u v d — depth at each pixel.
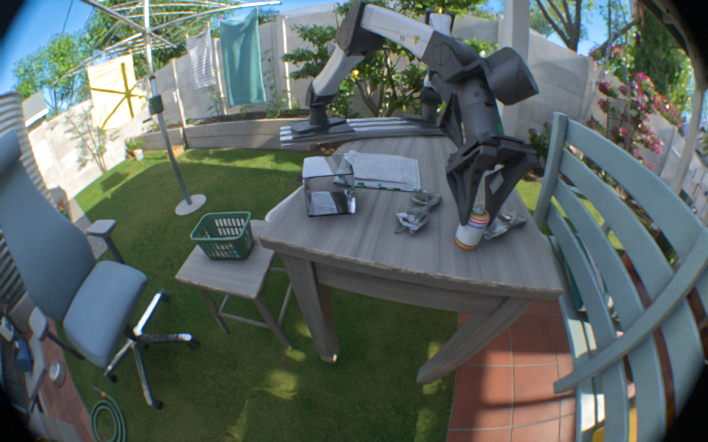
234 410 0.565
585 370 0.207
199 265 0.632
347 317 0.960
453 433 0.485
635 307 0.139
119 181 2.443
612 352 0.148
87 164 2.515
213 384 0.627
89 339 0.277
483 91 0.233
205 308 0.944
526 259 0.272
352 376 0.732
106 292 0.426
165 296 0.911
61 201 1.812
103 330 0.333
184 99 3.595
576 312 0.399
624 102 1.170
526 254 0.280
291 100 3.108
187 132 3.040
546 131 1.961
